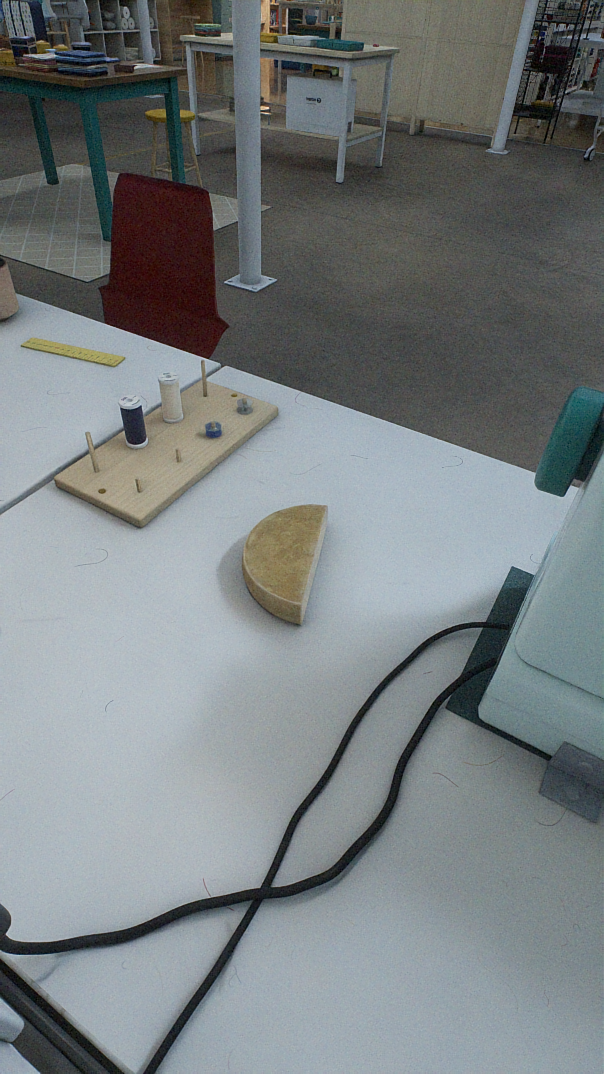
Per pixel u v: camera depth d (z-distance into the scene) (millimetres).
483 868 381
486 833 397
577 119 7434
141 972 334
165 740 436
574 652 373
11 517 602
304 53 4116
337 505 637
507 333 2702
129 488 622
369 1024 321
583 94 7514
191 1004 318
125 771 418
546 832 399
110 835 386
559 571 347
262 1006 325
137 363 846
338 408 780
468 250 3526
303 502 639
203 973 335
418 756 435
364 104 6176
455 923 358
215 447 681
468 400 2251
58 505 619
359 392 2260
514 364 2483
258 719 451
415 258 3383
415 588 555
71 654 486
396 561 580
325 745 438
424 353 2520
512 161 5416
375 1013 325
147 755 427
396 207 4133
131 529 597
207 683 472
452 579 565
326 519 599
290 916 357
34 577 545
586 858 388
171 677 475
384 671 487
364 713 455
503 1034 320
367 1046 314
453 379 2366
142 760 424
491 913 363
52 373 816
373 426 752
